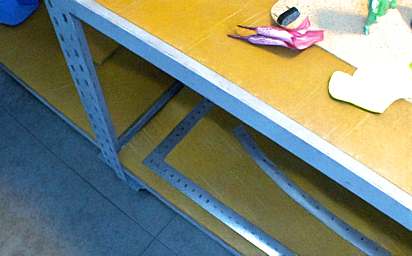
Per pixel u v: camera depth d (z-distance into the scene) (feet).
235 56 2.128
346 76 1.995
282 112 1.954
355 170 1.794
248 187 4.111
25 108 5.639
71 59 3.227
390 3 1.969
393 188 1.743
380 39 2.171
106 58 4.933
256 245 3.805
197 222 3.977
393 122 1.913
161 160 4.272
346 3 2.314
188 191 4.096
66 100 4.681
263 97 1.998
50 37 5.189
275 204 4.013
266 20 2.256
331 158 1.831
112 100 4.666
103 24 2.355
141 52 2.294
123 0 2.360
